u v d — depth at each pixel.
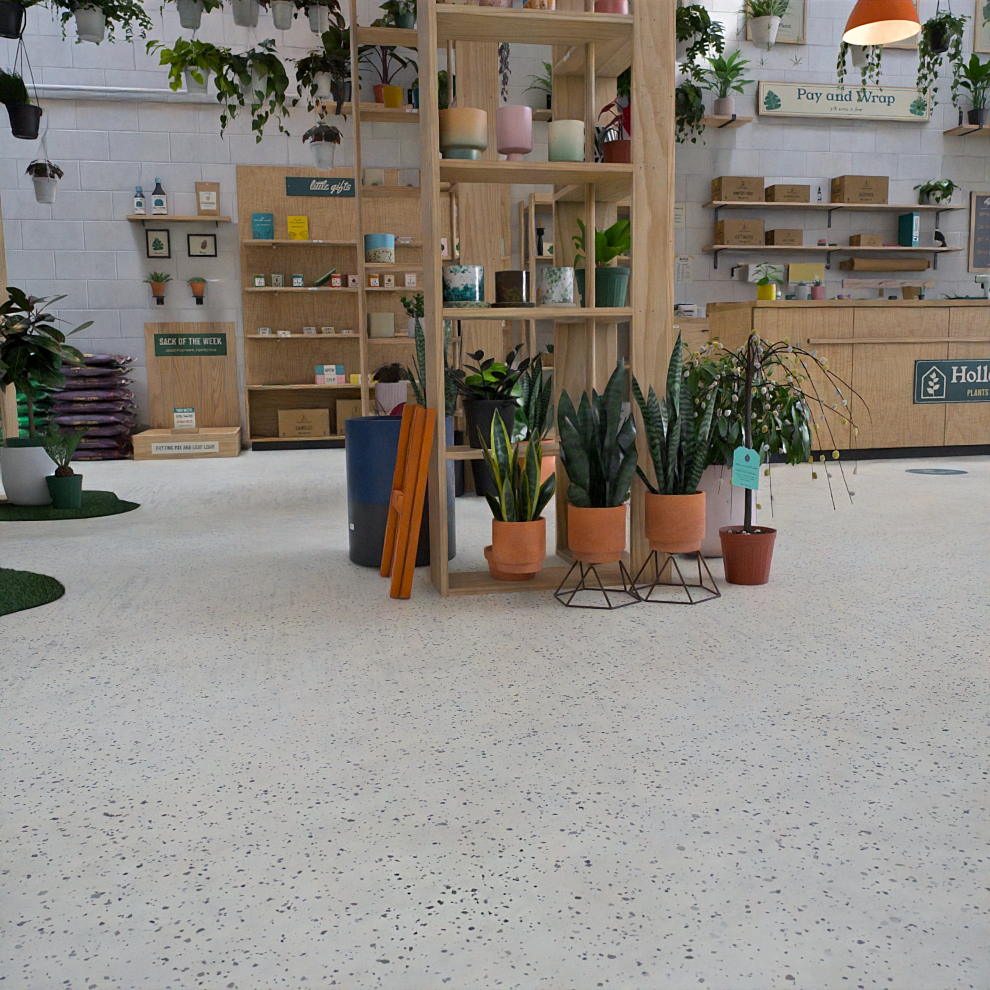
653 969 0.918
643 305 2.444
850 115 7.849
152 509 4.075
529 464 2.277
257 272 7.107
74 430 6.341
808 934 0.970
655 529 2.348
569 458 2.299
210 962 0.940
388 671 1.837
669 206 2.427
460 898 1.046
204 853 1.153
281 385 6.943
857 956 0.933
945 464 5.324
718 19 7.580
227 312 7.119
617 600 2.362
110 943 0.974
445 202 7.314
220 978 0.915
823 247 7.760
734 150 7.732
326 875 1.098
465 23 2.340
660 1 2.362
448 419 2.807
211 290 7.079
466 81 4.251
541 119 7.350
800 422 2.729
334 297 7.236
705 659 1.879
